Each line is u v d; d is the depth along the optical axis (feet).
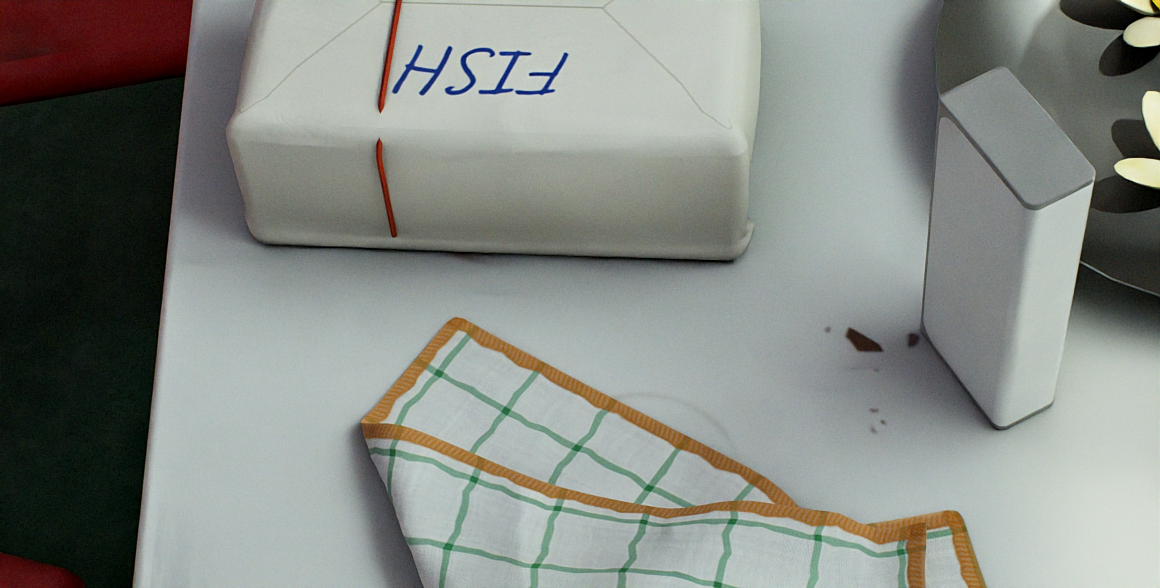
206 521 2.061
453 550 1.973
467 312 2.187
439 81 2.109
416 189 2.127
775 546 1.982
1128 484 2.038
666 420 2.102
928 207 2.236
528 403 2.114
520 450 2.084
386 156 2.100
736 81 2.105
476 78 2.109
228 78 2.382
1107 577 1.984
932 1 2.399
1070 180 1.790
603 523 2.014
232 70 2.388
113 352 5.138
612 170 2.089
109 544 4.839
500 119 2.080
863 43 2.369
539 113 2.080
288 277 2.222
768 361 2.136
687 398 2.116
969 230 1.916
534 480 2.053
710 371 2.132
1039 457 2.060
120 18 3.763
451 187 2.119
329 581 2.018
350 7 2.171
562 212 2.138
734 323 2.164
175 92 5.599
